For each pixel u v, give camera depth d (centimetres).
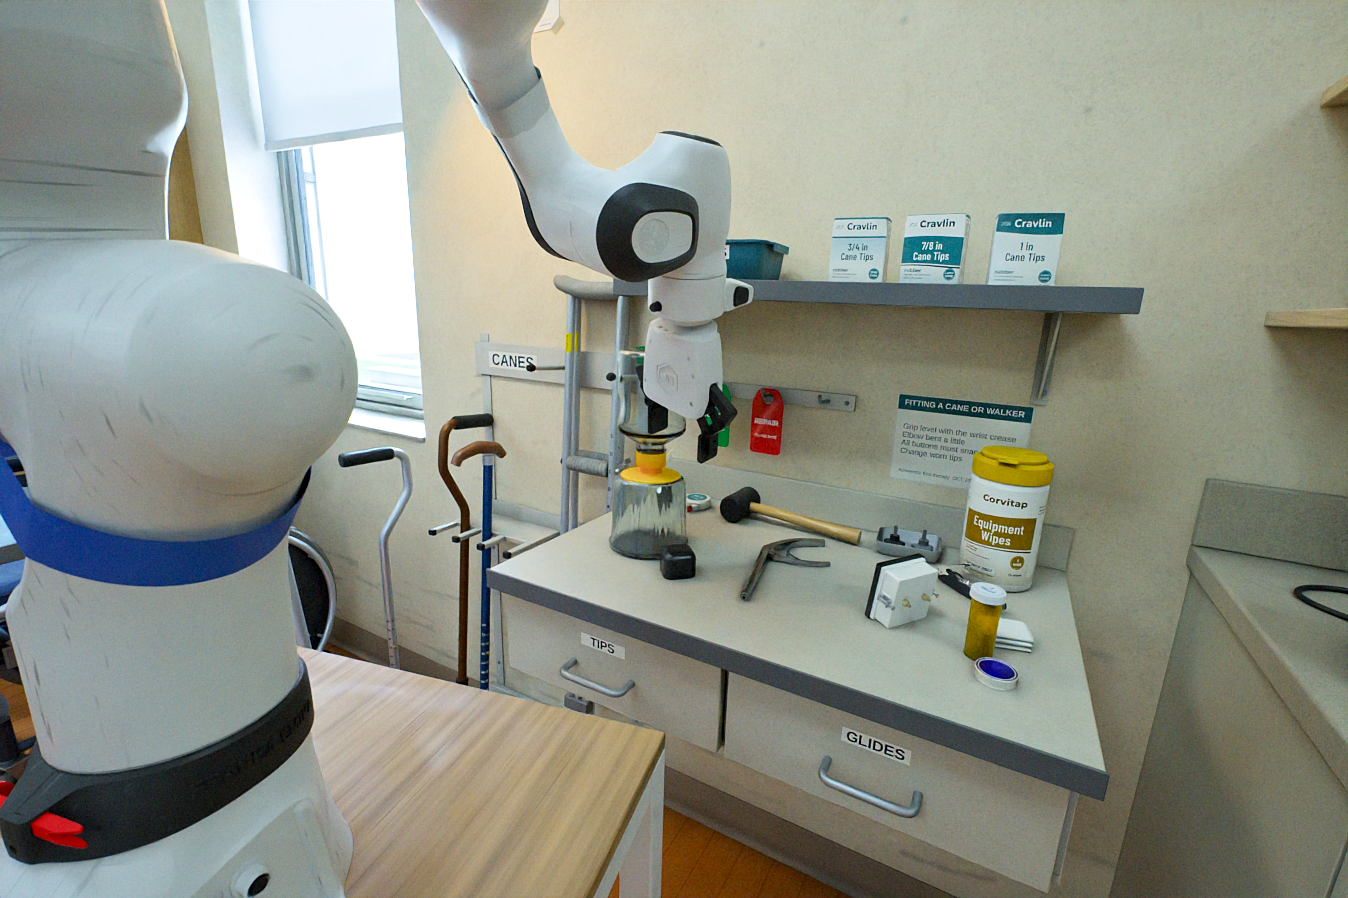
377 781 45.9
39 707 27.7
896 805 60.6
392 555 183.0
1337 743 47.2
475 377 151.1
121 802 28.0
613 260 53.5
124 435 22.1
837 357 106.7
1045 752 54.5
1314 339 77.1
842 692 62.9
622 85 116.4
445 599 174.6
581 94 121.1
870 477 108.1
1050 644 72.9
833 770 67.0
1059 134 85.5
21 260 24.3
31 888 26.9
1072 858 104.1
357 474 183.5
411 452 169.0
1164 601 90.4
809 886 127.4
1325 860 48.0
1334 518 78.1
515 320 141.1
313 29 171.0
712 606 78.5
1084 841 102.6
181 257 23.3
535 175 57.1
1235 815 63.6
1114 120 82.3
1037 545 85.9
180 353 21.7
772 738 70.1
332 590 180.6
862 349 104.4
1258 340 79.7
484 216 139.5
